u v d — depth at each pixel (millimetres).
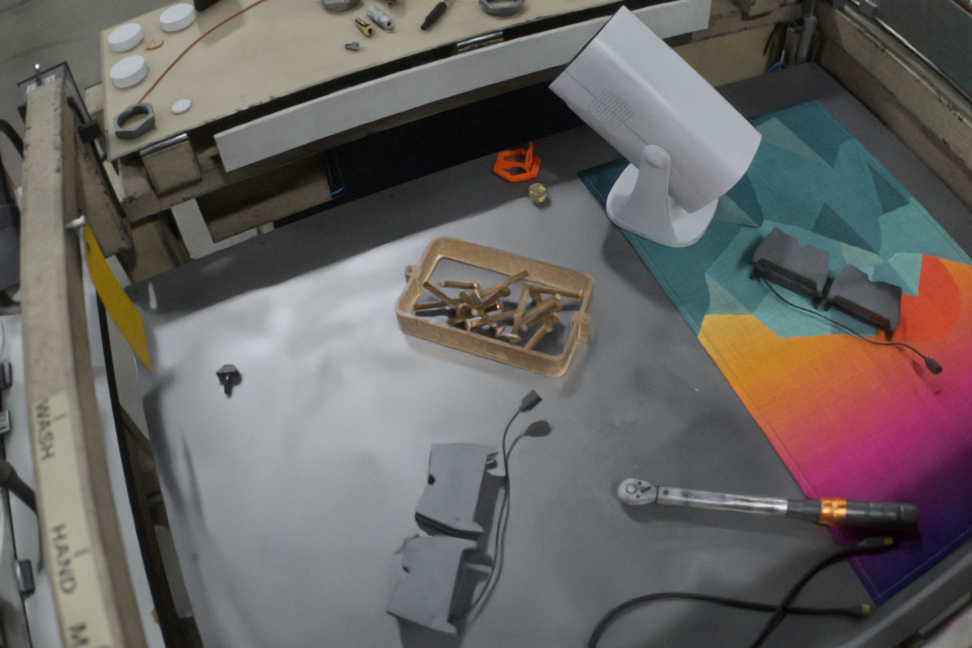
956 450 749
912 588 666
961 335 839
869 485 735
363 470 774
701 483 752
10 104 2593
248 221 1129
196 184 930
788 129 1061
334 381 838
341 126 929
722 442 778
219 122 973
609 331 865
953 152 961
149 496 1565
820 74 1146
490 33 941
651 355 844
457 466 741
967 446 749
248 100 876
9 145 2431
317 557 719
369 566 714
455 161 1584
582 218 966
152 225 966
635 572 701
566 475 765
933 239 932
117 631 394
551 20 1079
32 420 480
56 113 691
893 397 795
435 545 694
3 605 654
